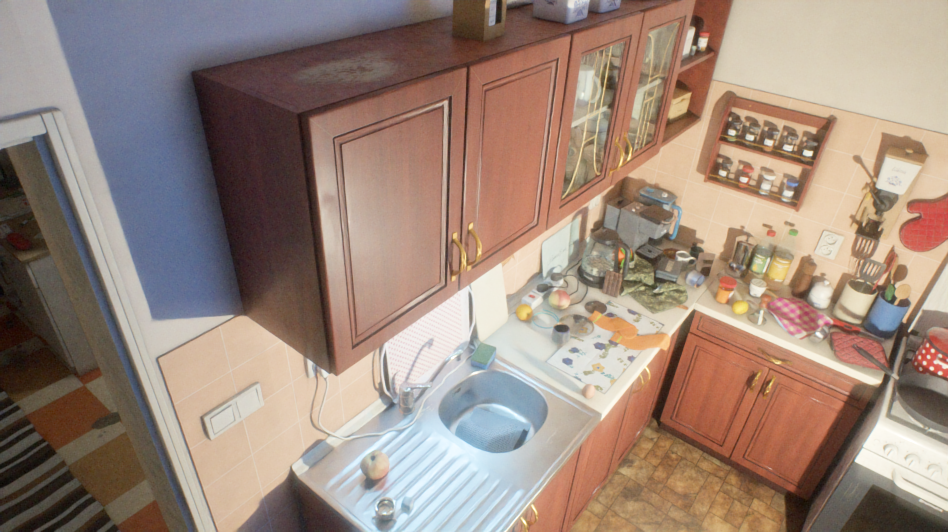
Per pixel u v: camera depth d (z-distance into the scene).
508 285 2.415
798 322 2.452
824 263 2.539
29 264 2.769
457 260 1.431
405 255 1.269
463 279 1.488
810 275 2.535
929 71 2.053
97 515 2.525
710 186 2.706
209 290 1.289
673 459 2.917
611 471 2.679
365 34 1.342
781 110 2.379
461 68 1.170
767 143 2.424
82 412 2.982
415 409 1.985
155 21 0.993
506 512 1.688
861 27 2.118
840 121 2.278
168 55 1.031
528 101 1.415
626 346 2.281
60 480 2.653
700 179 2.721
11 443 2.803
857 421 2.505
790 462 2.613
